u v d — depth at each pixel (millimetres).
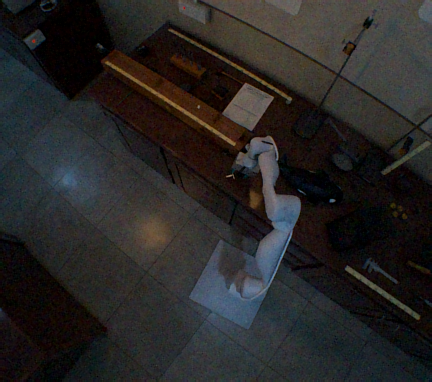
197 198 2126
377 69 1181
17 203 2313
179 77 1695
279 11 1267
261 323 2045
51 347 1287
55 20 1994
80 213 2298
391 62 1105
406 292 1295
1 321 1205
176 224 2284
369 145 1565
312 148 1549
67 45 2243
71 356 1645
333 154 1437
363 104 1401
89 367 1907
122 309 2058
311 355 1966
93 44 2479
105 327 2005
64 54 2277
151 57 1749
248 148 1273
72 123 2584
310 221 1412
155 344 1981
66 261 2164
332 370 1928
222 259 2188
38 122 2588
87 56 2513
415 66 1043
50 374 1476
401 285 1307
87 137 2535
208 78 1695
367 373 1915
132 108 1616
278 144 1552
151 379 1896
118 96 1644
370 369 1925
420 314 1258
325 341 2000
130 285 2119
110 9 2169
